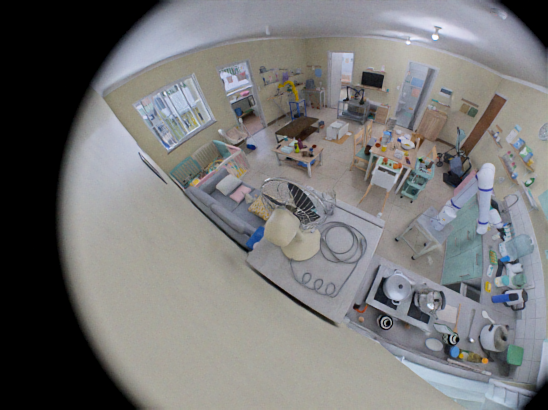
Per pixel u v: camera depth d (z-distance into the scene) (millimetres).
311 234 703
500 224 1012
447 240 2071
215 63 2006
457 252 1690
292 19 1237
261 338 159
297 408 72
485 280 1022
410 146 2361
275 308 331
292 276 619
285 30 1971
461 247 1648
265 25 1344
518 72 907
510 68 976
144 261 107
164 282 113
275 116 4385
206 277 217
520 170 1319
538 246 834
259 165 3185
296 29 1989
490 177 853
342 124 3737
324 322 505
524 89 1140
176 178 2509
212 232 830
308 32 2482
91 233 53
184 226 396
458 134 2525
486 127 2433
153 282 97
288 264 648
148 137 1671
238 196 2114
